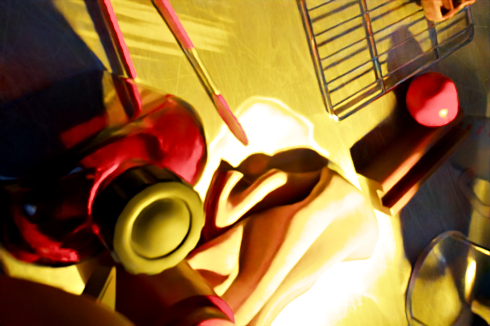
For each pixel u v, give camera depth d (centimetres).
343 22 45.7
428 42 55.8
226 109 37.2
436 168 52.0
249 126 41.3
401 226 55.2
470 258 64.1
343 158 48.7
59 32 31.7
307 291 46.6
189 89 37.7
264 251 40.1
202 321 21.0
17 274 31.2
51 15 31.3
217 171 39.5
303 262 43.4
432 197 58.5
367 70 49.9
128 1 34.3
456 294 62.7
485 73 63.7
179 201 15.1
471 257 64.0
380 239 53.1
